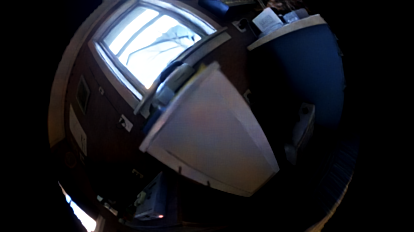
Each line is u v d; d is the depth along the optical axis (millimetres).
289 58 263
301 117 298
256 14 334
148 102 445
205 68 200
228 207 408
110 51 321
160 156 233
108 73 311
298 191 235
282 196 305
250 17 353
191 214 237
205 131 244
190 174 271
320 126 282
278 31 172
